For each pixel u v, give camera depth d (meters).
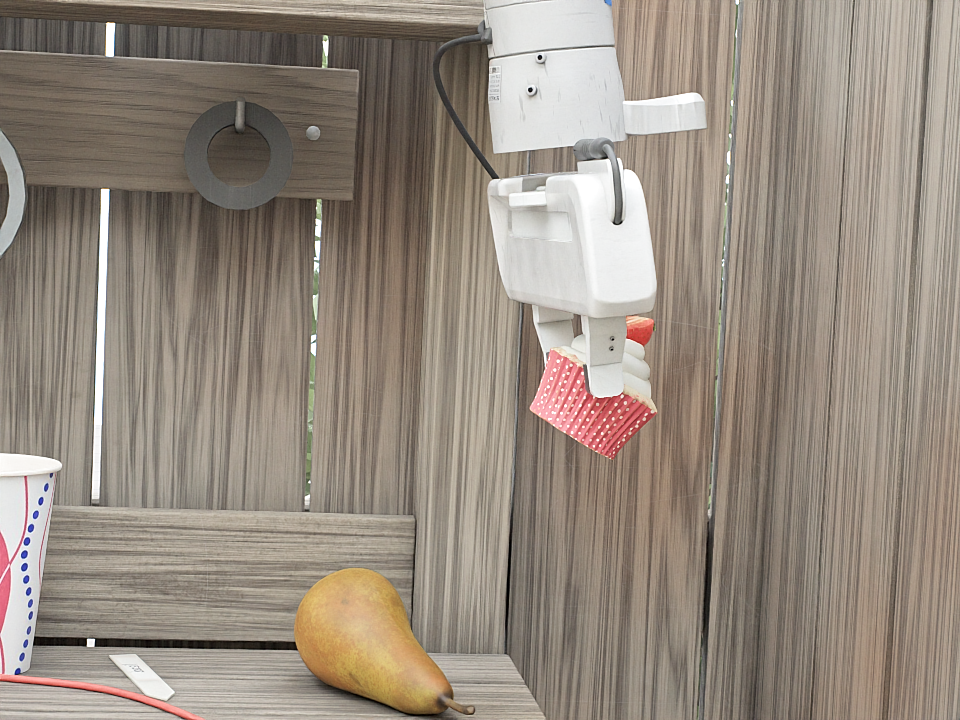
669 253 1.447
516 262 1.147
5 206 1.388
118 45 1.388
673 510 1.463
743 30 1.440
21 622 1.242
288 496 1.427
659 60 1.435
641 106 1.071
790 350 1.419
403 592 1.380
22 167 1.298
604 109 1.058
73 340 1.401
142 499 1.415
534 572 1.455
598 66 1.057
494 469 1.364
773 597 1.439
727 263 1.458
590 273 0.997
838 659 1.282
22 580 1.236
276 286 1.414
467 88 1.341
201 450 1.417
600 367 1.052
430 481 1.359
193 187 1.342
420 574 1.364
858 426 1.259
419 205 1.422
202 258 1.406
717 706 1.479
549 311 1.143
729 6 1.438
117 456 1.411
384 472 1.435
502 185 1.119
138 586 1.357
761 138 1.448
